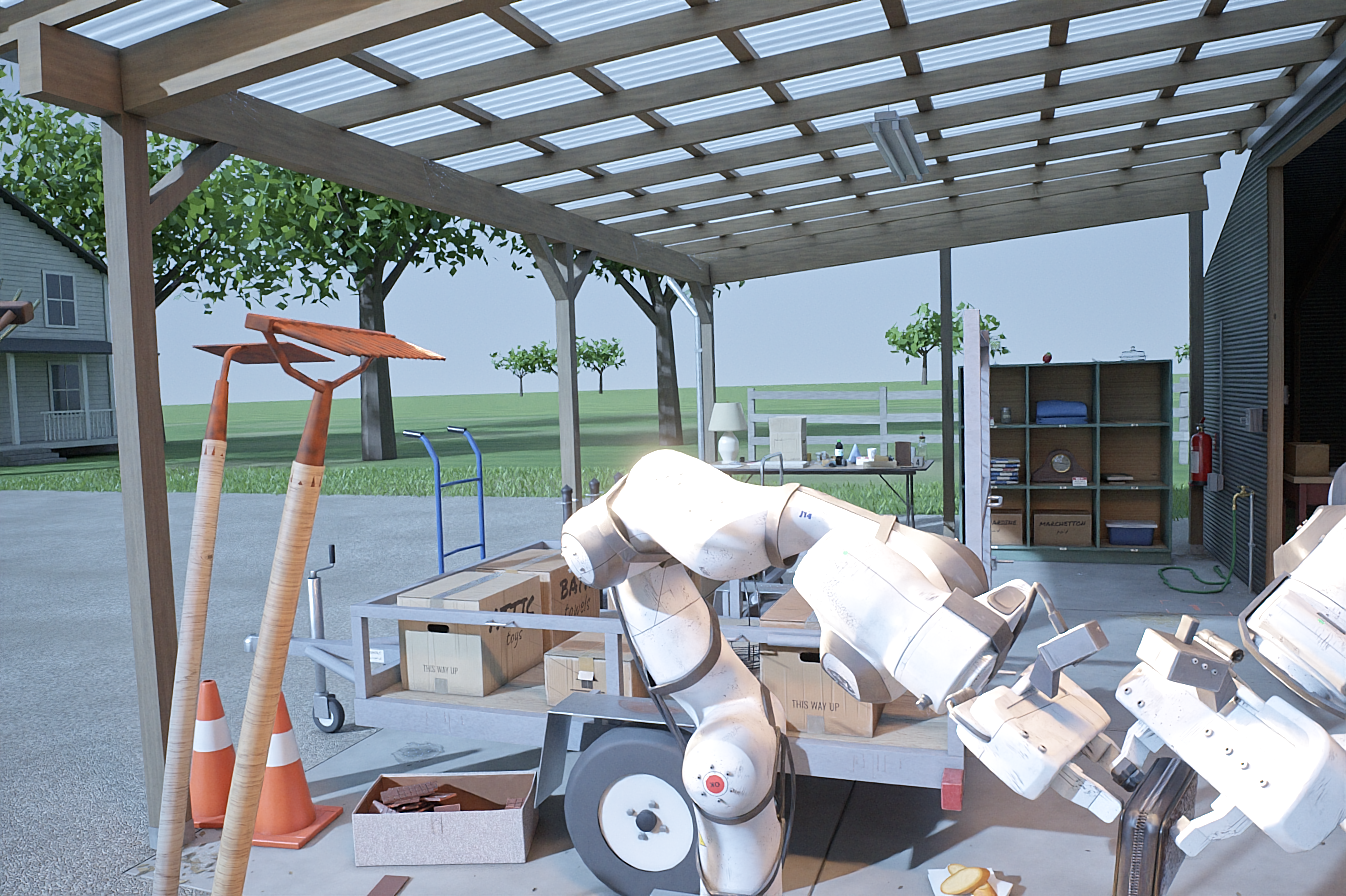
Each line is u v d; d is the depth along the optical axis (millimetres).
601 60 3312
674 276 7527
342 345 736
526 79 3412
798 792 3232
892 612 784
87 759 3670
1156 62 4413
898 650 775
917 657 764
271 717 898
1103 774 3273
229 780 3141
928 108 4663
